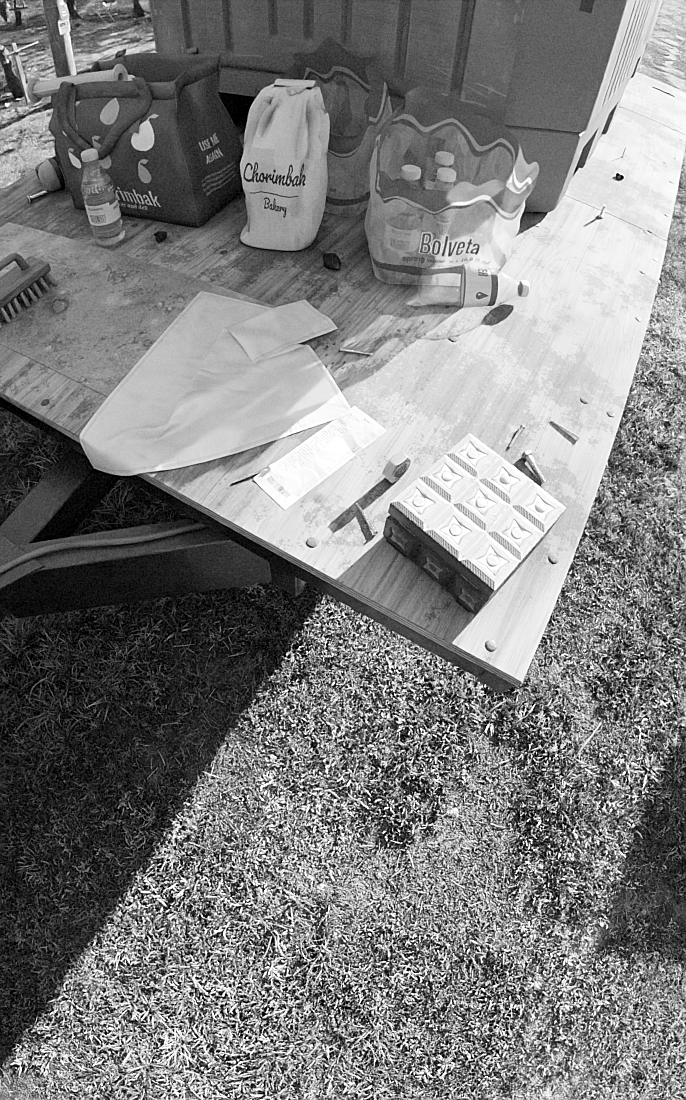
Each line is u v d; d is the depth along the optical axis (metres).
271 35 0.926
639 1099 0.729
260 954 0.916
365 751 1.112
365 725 1.139
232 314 0.884
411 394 0.808
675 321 1.819
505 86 0.813
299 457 0.746
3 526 0.855
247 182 0.870
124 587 0.843
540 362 0.856
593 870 0.989
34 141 2.558
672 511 1.417
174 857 0.999
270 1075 0.796
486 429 0.781
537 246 1.035
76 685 1.161
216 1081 0.783
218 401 0.788
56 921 0.919
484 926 0.945
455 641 0.630
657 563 1.340
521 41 0.724
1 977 0.844
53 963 0.874
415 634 0.672
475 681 1.187
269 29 0.912
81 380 0.811
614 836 1.018
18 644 1.179
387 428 0.775
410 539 0.636
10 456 1.456
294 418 0.777
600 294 0.966
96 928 0.915
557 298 0.947
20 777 1.050
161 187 0.949
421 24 0.779
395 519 0.639
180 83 0.818
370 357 0.843
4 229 1.053
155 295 0.912
